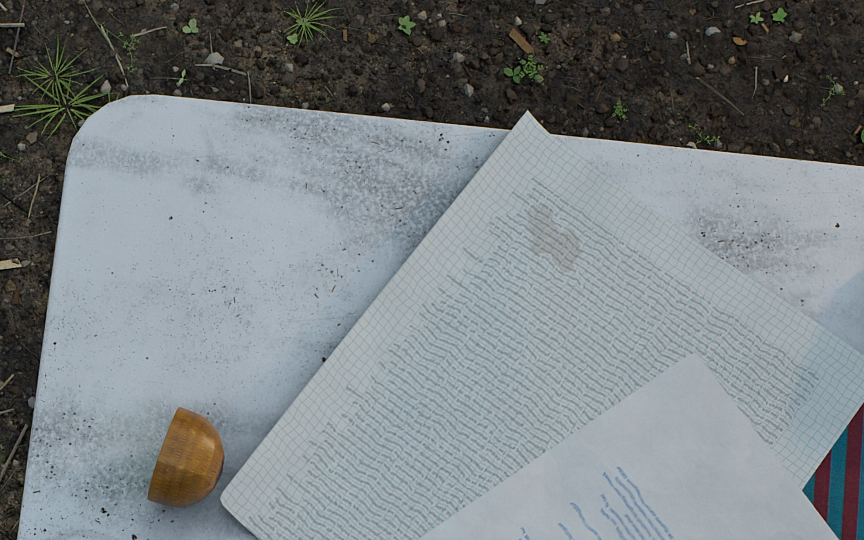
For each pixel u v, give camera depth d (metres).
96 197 0.623
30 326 1.387
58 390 0.604
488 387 0.601
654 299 0.612
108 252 0.618
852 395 0.602
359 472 0.597
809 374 0.604
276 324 0.612
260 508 0.588
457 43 1.458
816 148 1.436
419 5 1.468
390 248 0.620
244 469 0.581
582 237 0.620
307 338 0.611
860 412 0.601
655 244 0.621
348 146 0.630
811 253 0.622
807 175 0.630
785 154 1.434
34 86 1.441
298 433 0.593
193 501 0.564
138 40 1.442
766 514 0.590
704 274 0.617
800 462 0.595
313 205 0.624
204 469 0.549
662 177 0.629
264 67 1.450
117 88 1.441
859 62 1.458
